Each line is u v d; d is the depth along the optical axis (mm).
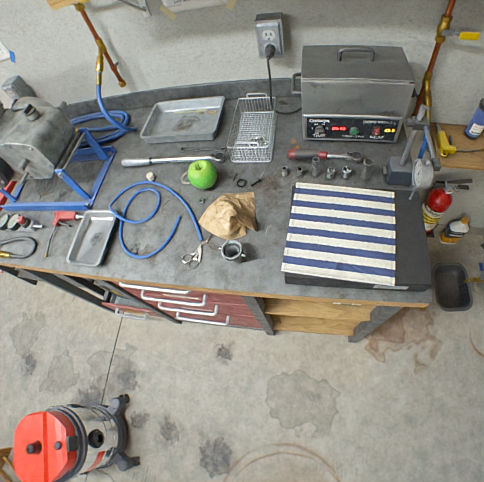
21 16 716
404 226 598
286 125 866
